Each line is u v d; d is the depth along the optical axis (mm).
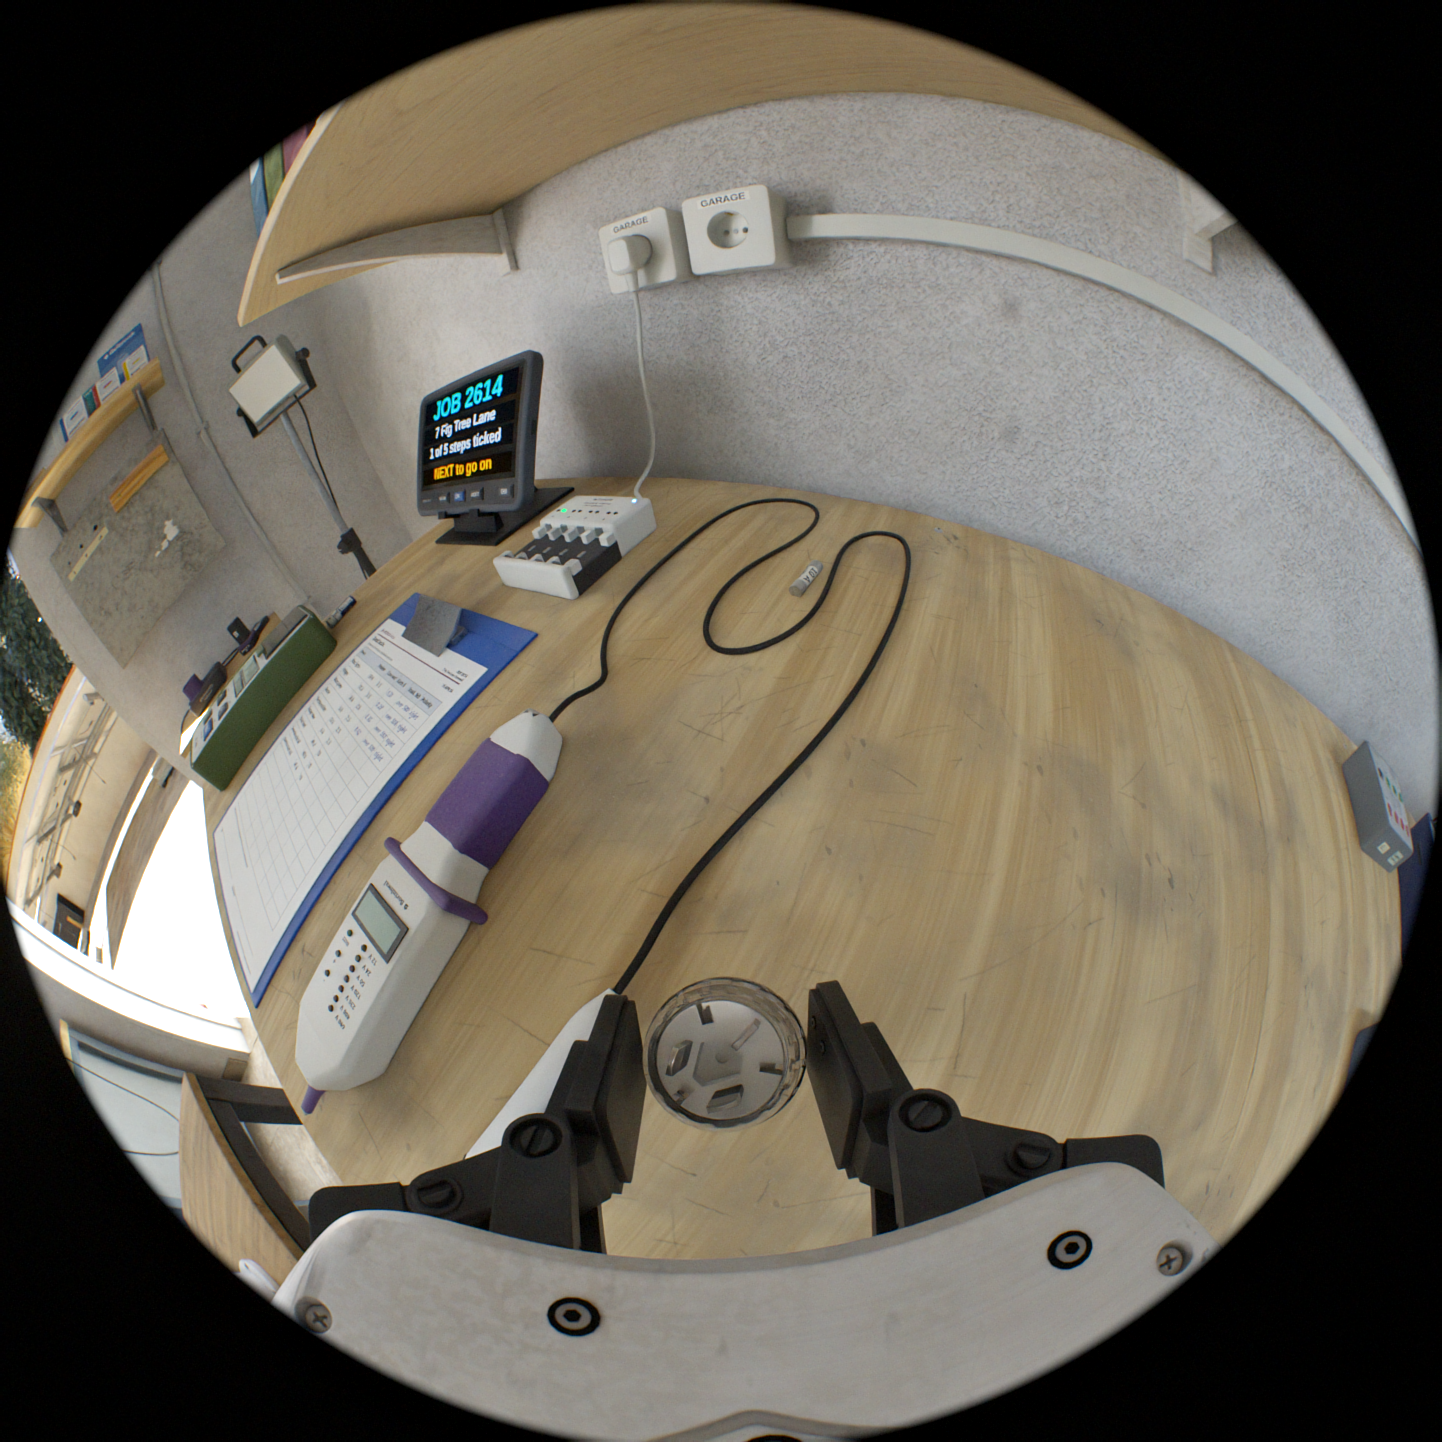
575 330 362
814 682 226
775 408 366
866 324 253
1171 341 99
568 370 416
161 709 437
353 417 660
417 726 242
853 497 408
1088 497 259
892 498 385
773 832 178
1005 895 144
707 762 204
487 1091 117
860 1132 51
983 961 130
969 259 157
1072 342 165
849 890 158
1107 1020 98
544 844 187
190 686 459
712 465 459
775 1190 90
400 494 852
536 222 231
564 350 391
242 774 254
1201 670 190
